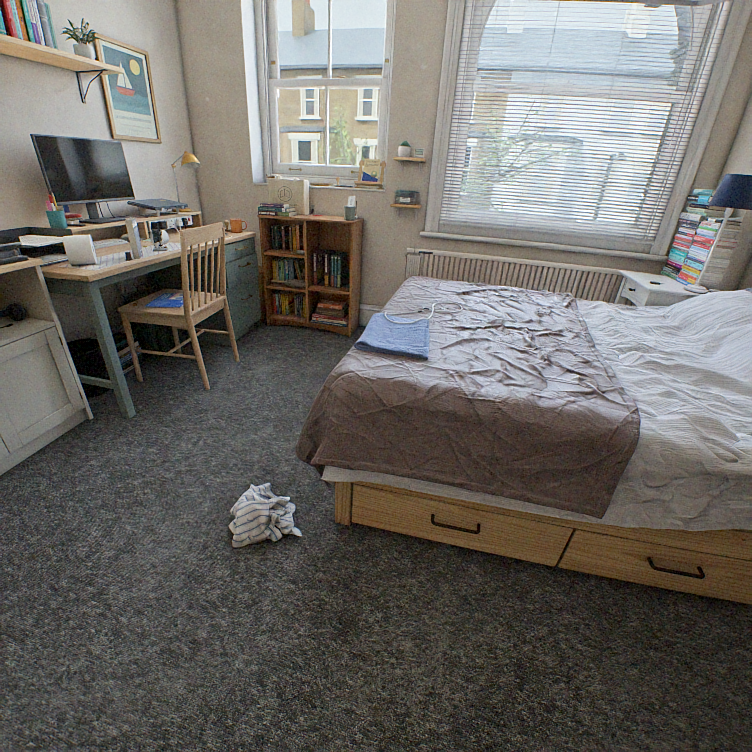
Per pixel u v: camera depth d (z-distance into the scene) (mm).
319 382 2256
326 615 1058
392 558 1234
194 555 1201
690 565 1073
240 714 838
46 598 1036
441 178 2497
